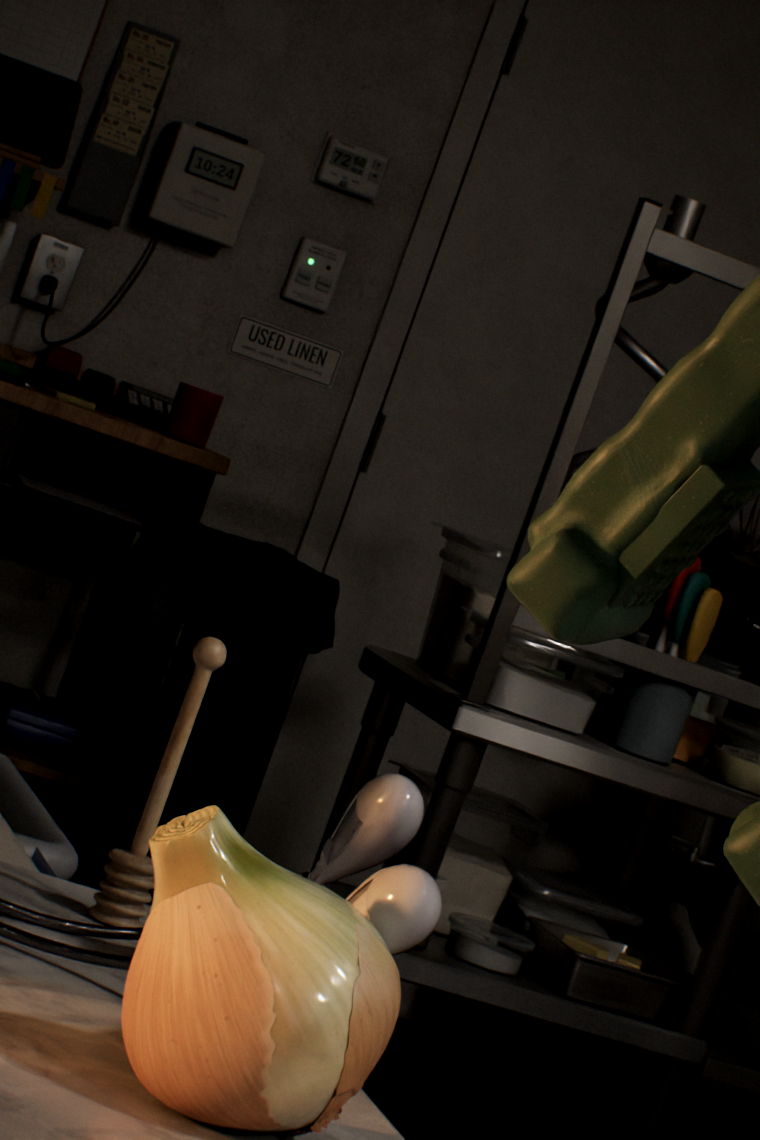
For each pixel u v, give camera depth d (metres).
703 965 4.008
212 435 5.661
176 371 5.625
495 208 5.743
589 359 3.815
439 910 0.889
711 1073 4.640
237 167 5.491
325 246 5.642
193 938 0.844
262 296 5.648
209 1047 0.835
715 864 4.980
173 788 5.295
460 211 5.726
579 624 0.509
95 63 5.502
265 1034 0.833
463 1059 5.808
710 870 4.933
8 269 5.515
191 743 5.292
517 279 5.775
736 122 5.847
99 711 5.680
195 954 0.842
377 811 1.004
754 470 0.519
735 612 5.993
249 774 5.332
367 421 5.722
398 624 5.811
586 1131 5.026
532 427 5.826
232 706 5.311
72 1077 0.862
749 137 5.858
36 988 0.957
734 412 0.502
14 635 5.616
